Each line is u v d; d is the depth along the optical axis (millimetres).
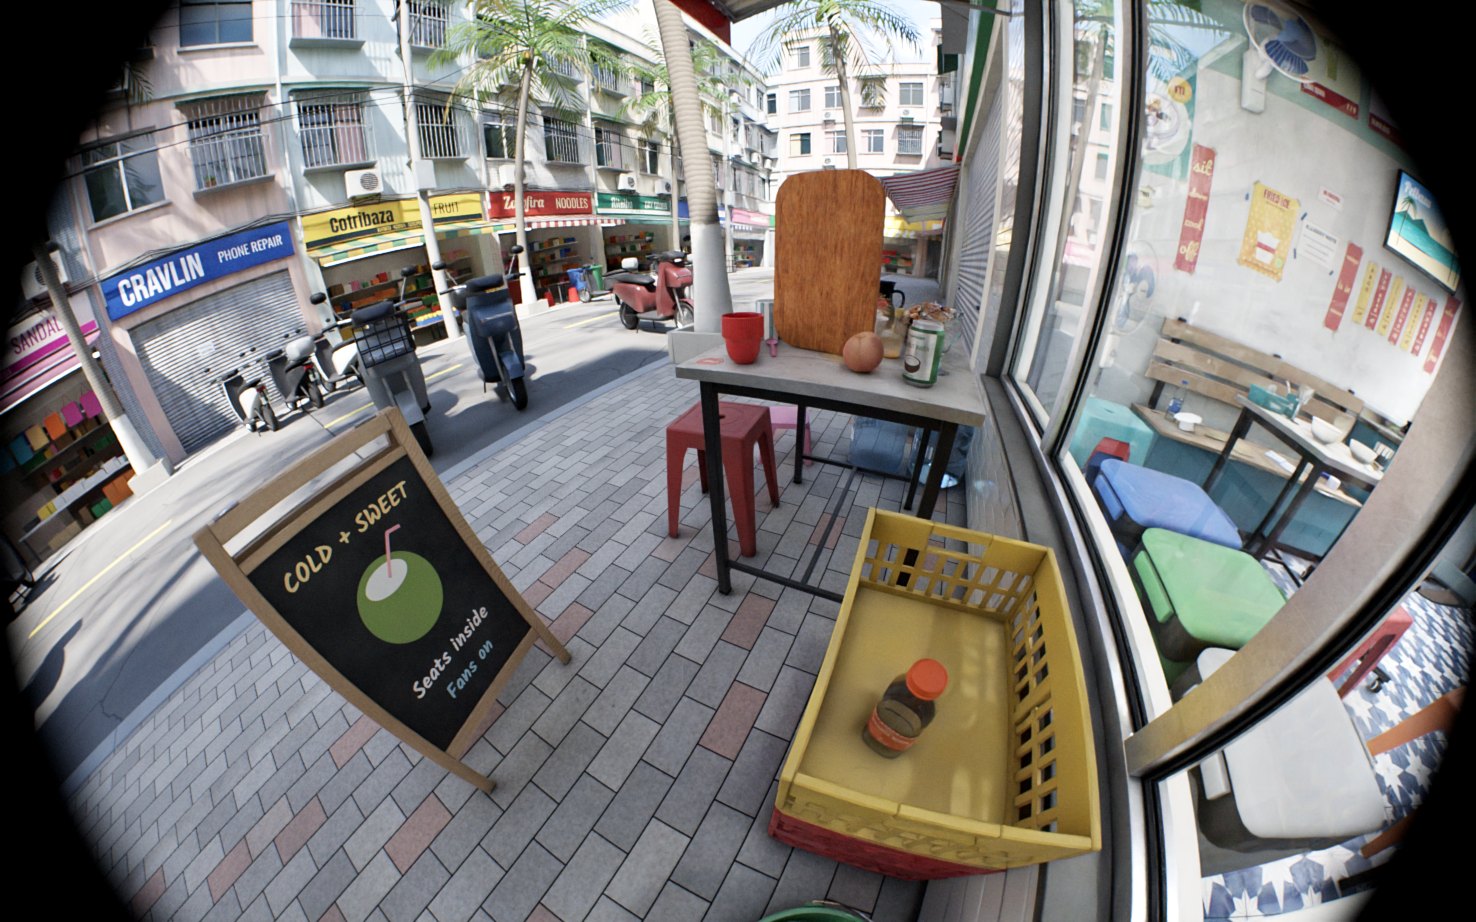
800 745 313
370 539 531
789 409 1890
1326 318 627
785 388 688
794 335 858
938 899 425
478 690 700
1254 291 853
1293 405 688
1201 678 332
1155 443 1247
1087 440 1032
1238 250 821
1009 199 1274
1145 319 1141
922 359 608
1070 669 345
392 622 548
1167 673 447
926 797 384
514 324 2398
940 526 566
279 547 370
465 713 654
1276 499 890
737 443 1128
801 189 666
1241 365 1044
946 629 608
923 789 394
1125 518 682
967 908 338
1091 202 1138
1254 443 1138
